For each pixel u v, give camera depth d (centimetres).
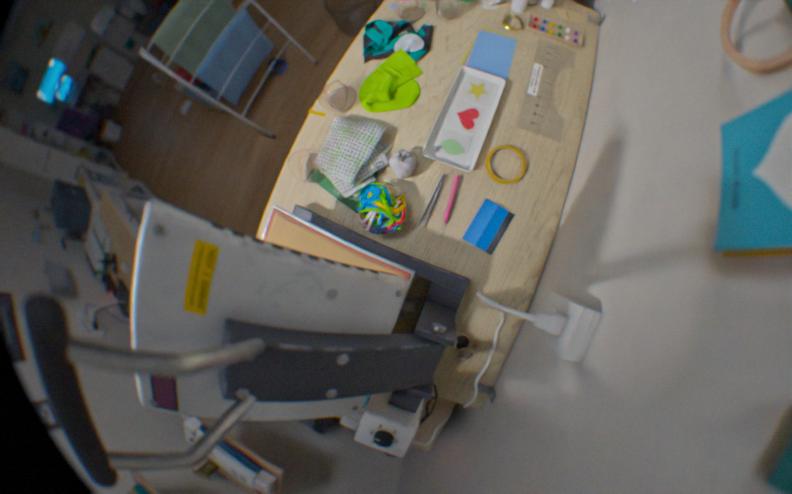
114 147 148.4
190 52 85.0
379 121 60.1
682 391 11.7
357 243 50.9
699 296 15.3
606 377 21.4
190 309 13.8
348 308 26.3
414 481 54.9
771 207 8.1
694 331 14.1
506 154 59.2
